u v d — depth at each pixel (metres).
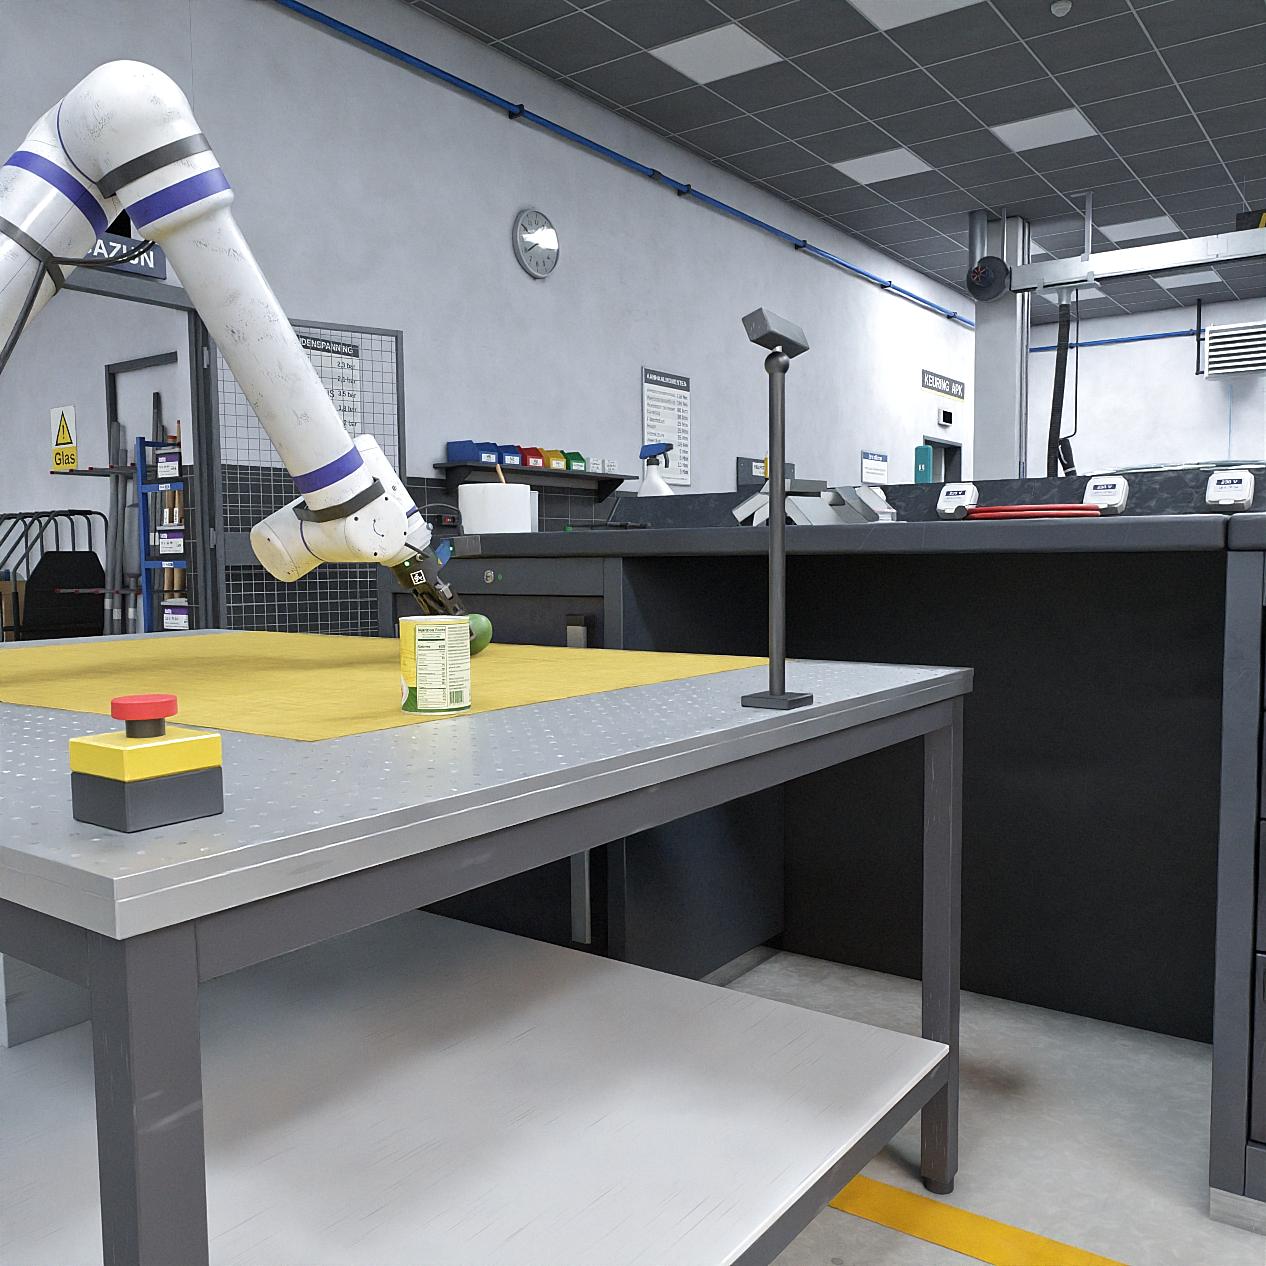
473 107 6.421
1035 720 2.332
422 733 1.086
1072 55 6.695
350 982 1.919
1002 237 9.665
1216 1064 1.585
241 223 5.227
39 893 0.653
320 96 5.562
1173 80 7.059
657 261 7.946
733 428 8.866
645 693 1.382
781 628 1.246
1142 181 8.996
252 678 1.592
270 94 5.329
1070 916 2.317
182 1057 0.649
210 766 0.742
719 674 1.593
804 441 9.846
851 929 2.608
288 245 5.441
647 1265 1.146
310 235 5.542
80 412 7.210
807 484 2.270
